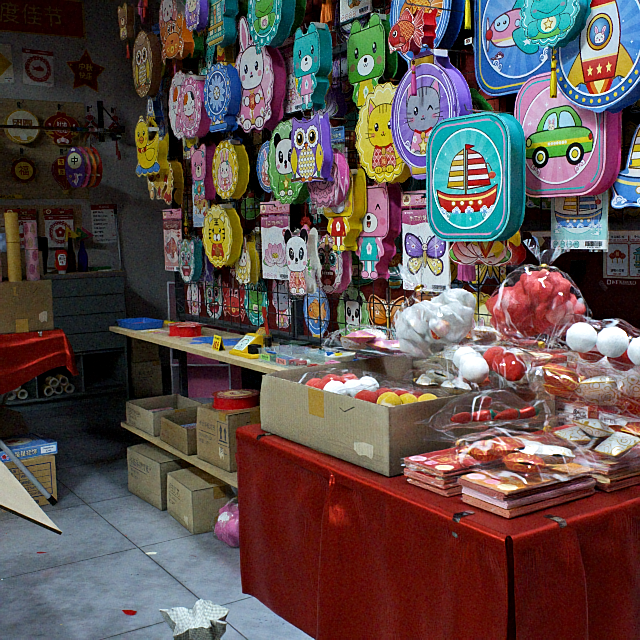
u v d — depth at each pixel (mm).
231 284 3411
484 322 2198
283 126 2674
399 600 1246
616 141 1682
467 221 1845
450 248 2059
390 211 2355
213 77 2934
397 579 1246
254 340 2732
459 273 2135
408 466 1278
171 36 3205
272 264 2951
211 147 3187
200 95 3033
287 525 1529
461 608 1120
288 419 1550
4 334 3303
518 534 1063
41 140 5965
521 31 1888
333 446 1433
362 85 2398
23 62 5869
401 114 2091
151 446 3681
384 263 2424
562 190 1755
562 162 1749
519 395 1455
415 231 2281
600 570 1164
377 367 1783
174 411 3472
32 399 5419
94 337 5585
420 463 1249
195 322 3336
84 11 6065
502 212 1759
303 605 1514
